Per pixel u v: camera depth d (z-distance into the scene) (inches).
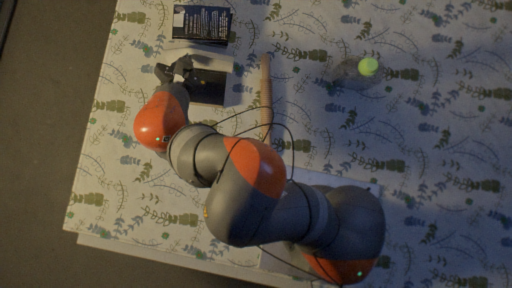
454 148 88.62
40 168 117.96
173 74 79.92
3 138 118.88
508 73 90.49
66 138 118.94
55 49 121.85
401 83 90.16
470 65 90.66
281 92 89.85
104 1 123.54
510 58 90.87
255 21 91.61
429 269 85.80
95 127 88.87
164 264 115.12
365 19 91.75
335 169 88.04
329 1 92.18
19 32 122.39
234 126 88.99
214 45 89.97
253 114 89.30
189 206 87.07
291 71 90.38
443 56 90.87
